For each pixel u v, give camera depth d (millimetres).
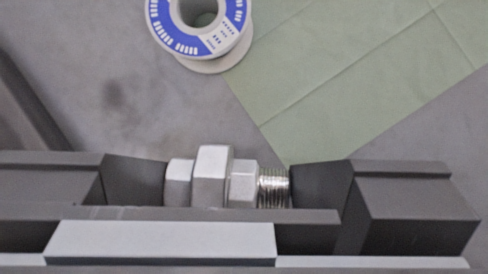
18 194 76
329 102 198
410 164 89
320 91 198
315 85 198
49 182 79
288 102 199
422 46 196
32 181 79
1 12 204
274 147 199
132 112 202
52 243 61
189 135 201
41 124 181
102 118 203
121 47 202
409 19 196
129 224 66
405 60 196
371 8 197
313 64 198
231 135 201
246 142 200
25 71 204
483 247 197
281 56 199
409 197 82
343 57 197
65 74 203
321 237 71
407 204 80
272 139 199
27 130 175
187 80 201
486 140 196
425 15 196
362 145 198
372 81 197
